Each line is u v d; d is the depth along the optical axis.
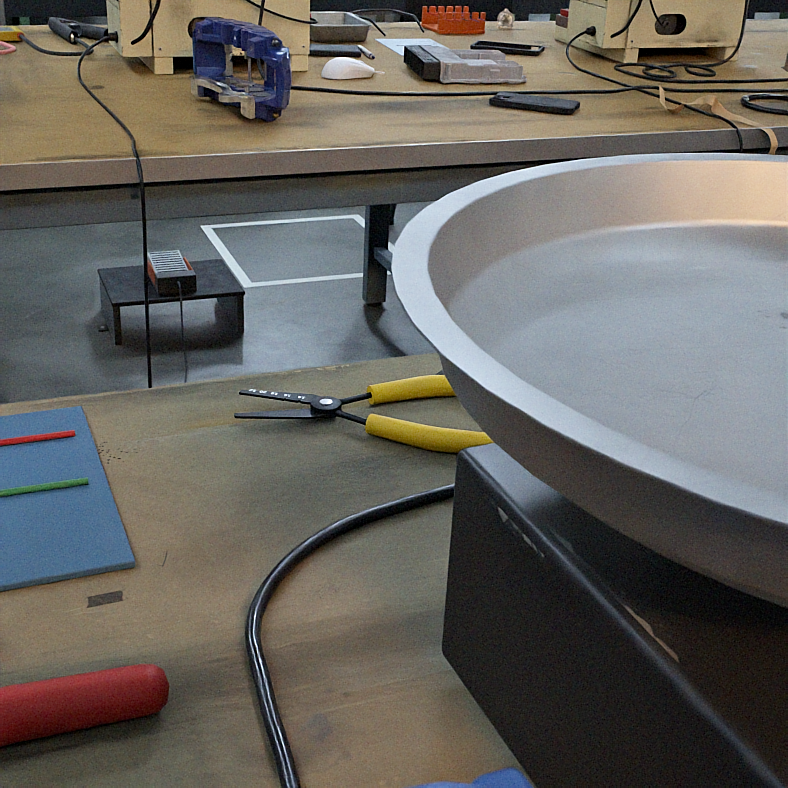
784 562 0.243
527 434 0.285
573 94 2.214
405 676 0.476
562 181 0.459
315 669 0.478
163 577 0.531
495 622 0.422
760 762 0.291
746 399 0.363
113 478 0.609
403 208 4.069
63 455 0.620
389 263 3.023
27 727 0.422
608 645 0.349
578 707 0.372
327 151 1.742
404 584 0.535
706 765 0.310
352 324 3.086
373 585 0.533
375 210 3.077
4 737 0.420
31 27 2.619
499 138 1.858
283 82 1.820
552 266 0.453
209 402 0.694
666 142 1.961
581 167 0.466
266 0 2.203
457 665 0.461
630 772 0.347
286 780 0.413
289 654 0.485
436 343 0.297
